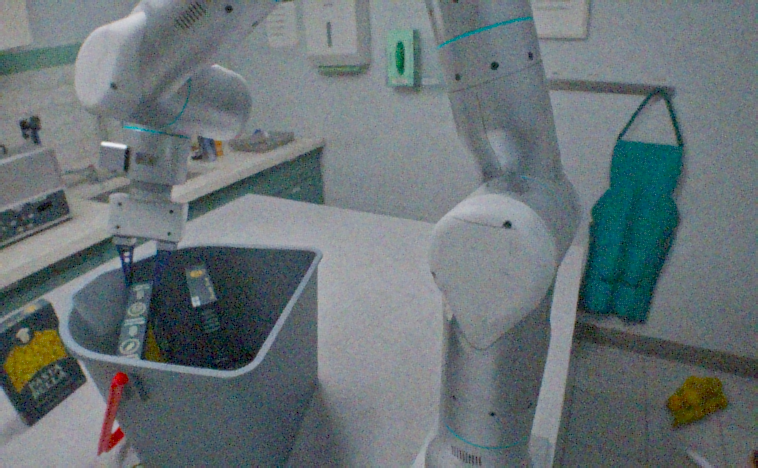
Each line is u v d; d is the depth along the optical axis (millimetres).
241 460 511
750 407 1560
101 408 714
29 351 658
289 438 616
